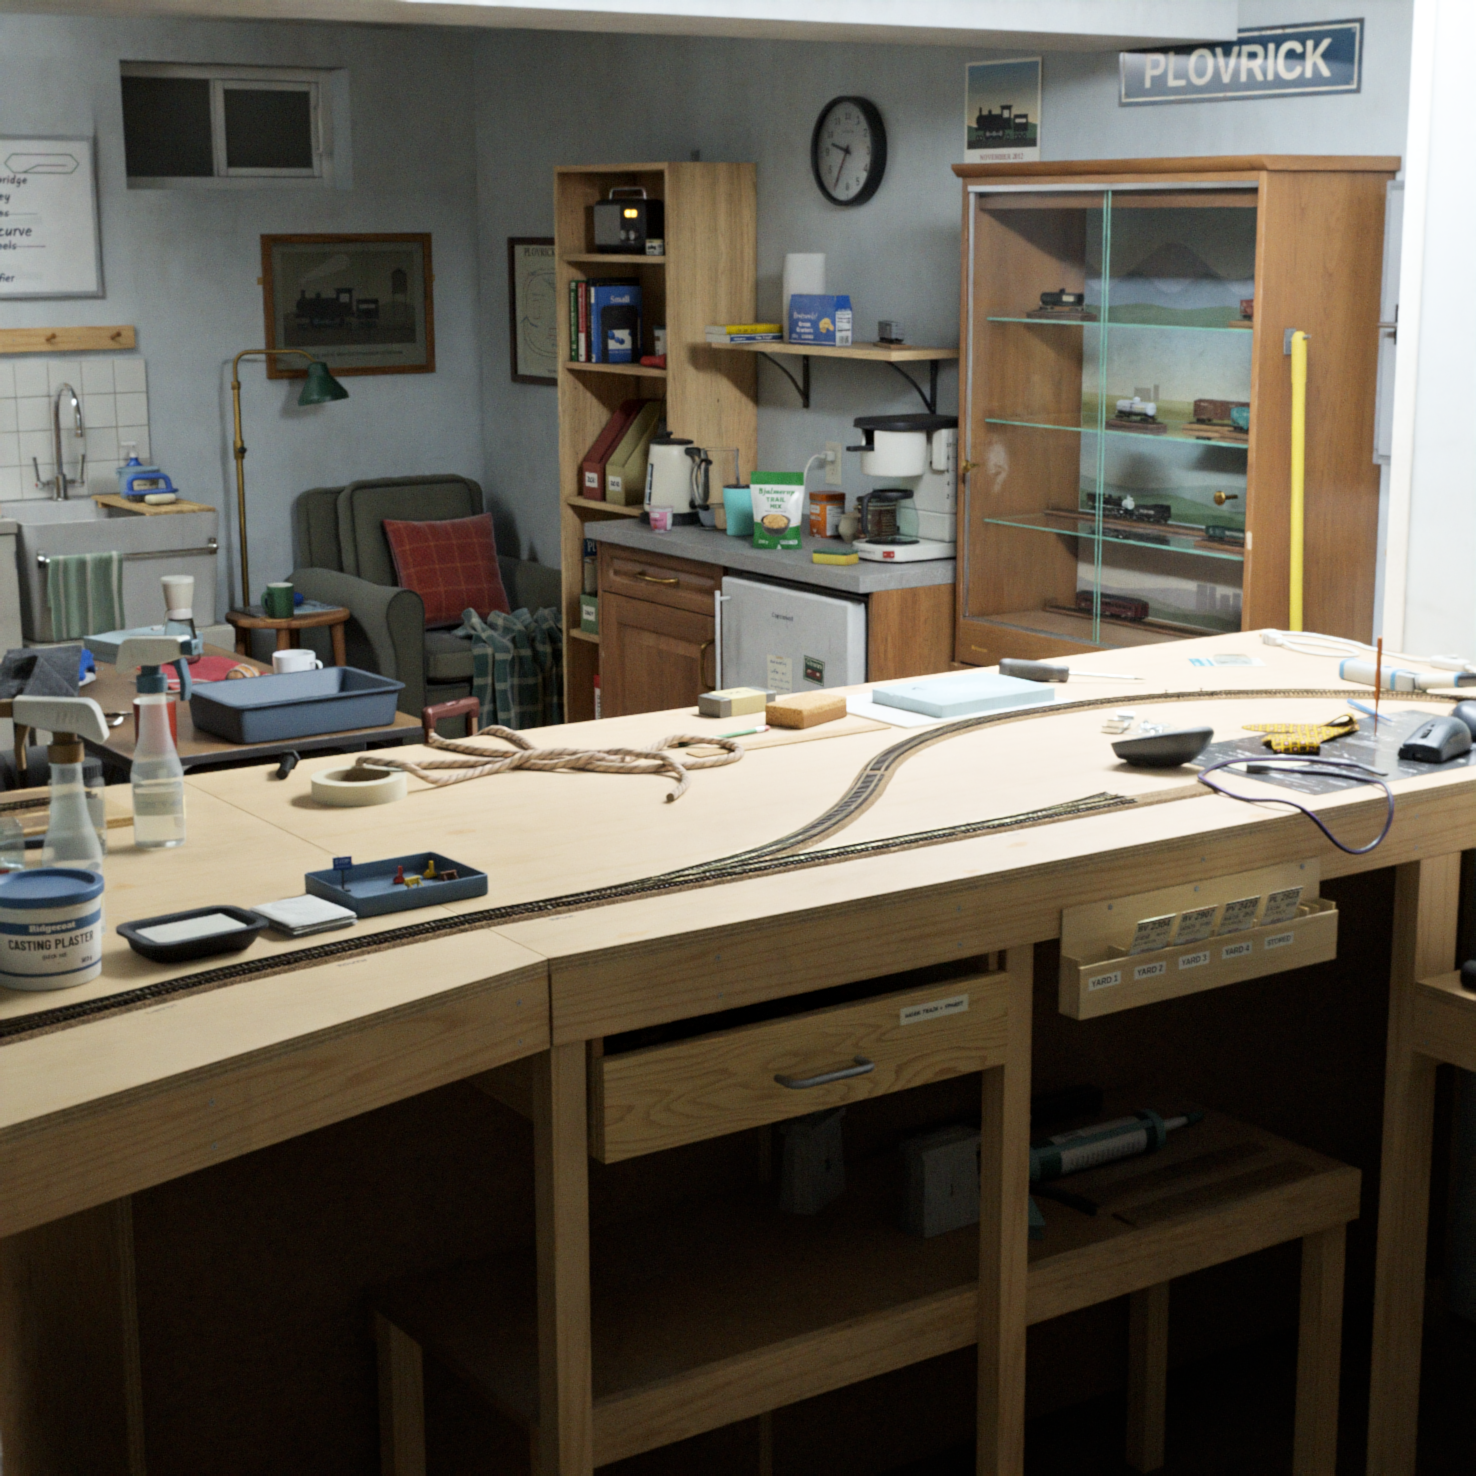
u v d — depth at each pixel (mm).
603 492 7239
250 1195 2667
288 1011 2141
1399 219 4891
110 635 5630
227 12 4462
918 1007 2562
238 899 2493
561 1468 2424
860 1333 2668
